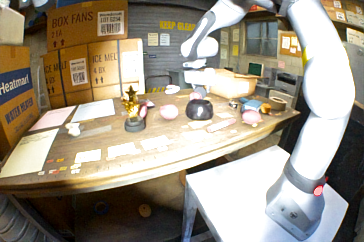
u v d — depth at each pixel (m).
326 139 0.187
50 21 0.508
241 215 0.300
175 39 2.853
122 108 0.690
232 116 0.603
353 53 0.683
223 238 0.249
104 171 0.303
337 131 0.177
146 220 0.774
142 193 0.977
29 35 1.457
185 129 0.497
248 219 0.285
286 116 0.617
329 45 0.122
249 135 0.478
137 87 0.944
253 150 1.799
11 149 0.307
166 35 2.734
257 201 0.332
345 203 0.194
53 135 0.431
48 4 0.981
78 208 0.765
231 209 0.322
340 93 0.107
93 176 0.289
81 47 0.682
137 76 0.915
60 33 0.585
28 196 0.250
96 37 0.718
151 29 2.568
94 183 0.297
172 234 0.691
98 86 0.832
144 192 0.987
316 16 0.131
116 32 0.765
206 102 0.596
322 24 0.127
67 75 0.706
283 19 1.711
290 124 0.720
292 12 0.179
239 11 0.363
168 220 0.782
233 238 0.245
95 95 0.842
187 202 0.471
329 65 0.116
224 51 3.500
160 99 0.820
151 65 2.871
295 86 1.755
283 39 2.041
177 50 2.969
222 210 0.322
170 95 0.899
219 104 0.749
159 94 0.923
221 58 3.550
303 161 0.228
